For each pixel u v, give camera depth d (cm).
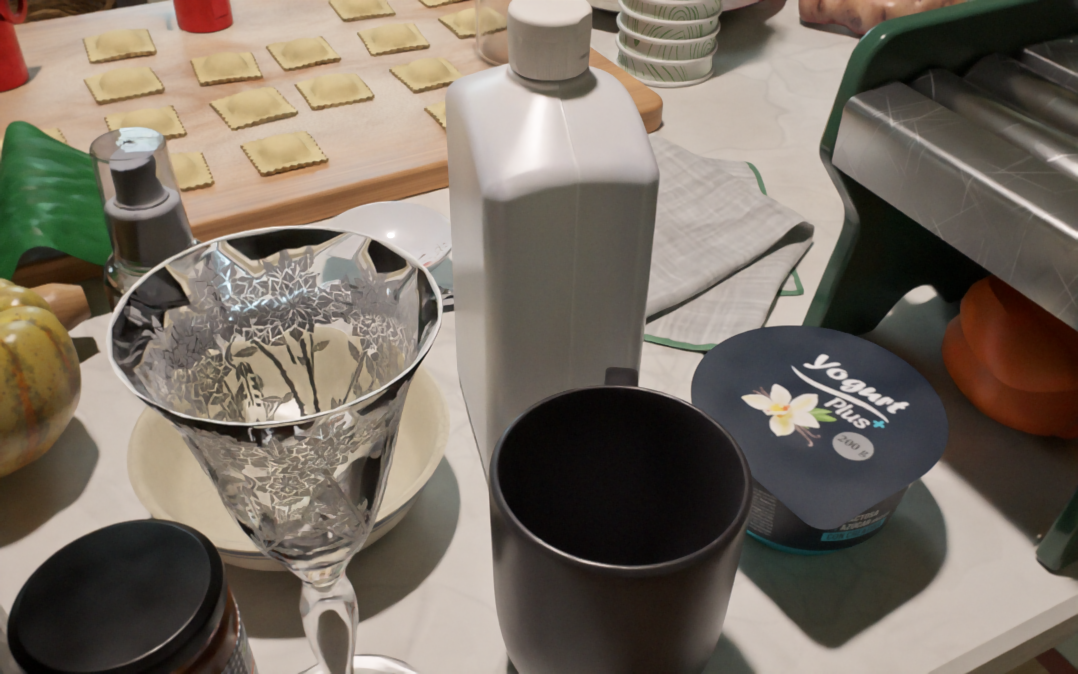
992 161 42.3
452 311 59.3
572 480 41.3
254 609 43.5
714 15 80.1
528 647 36.5
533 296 41.4
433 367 55.5
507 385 44.0
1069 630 45.8
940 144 43.5
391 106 74.2
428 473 43.3
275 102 72.7
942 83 47.2
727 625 43.4
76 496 48.0
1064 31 51.5
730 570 34.9
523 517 40.4
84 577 34.7
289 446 24.8
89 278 60.6
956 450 51.7
